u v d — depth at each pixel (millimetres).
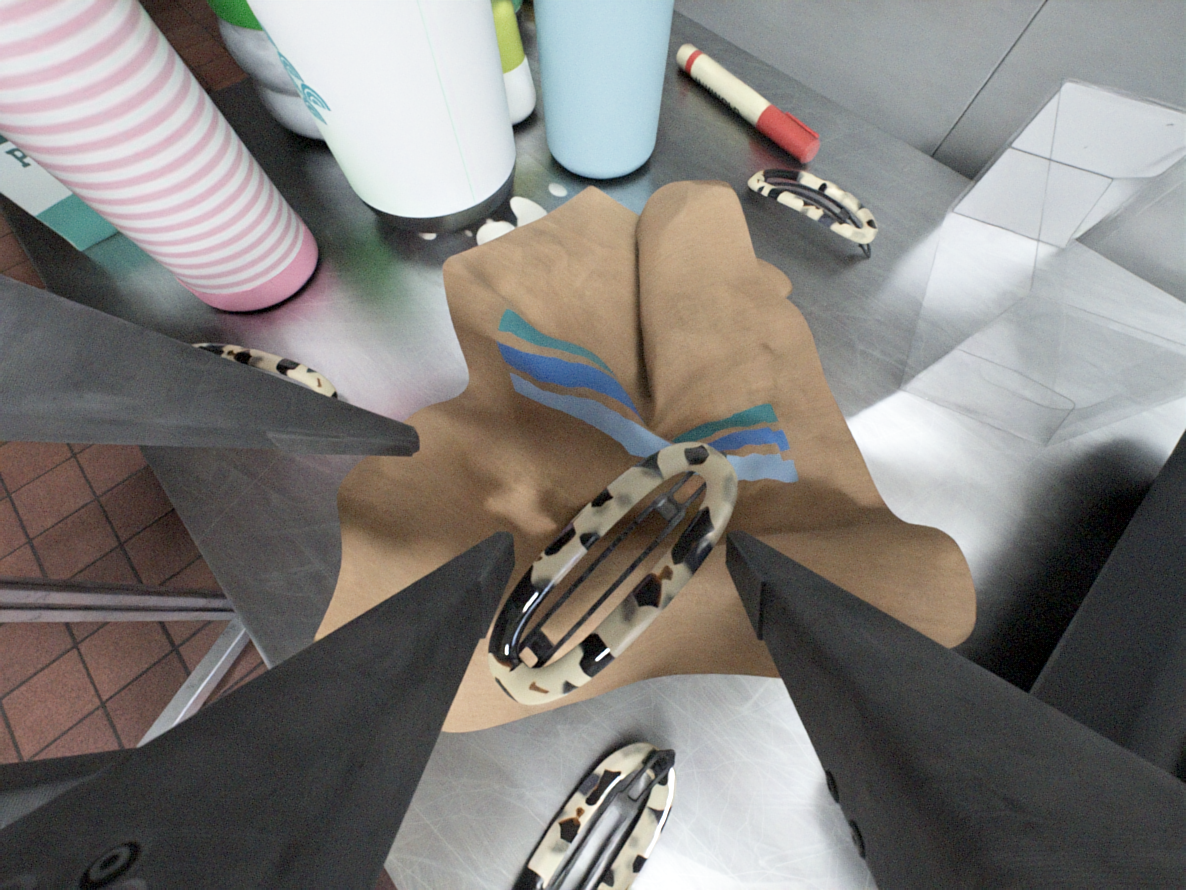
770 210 286
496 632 116
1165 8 216
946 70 287
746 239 242
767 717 178
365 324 247
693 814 165
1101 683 148
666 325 211
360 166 225
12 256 1398
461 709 163
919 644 69
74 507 1098
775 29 344
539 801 166
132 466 1142
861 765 57
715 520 116
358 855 51
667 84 335
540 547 195
